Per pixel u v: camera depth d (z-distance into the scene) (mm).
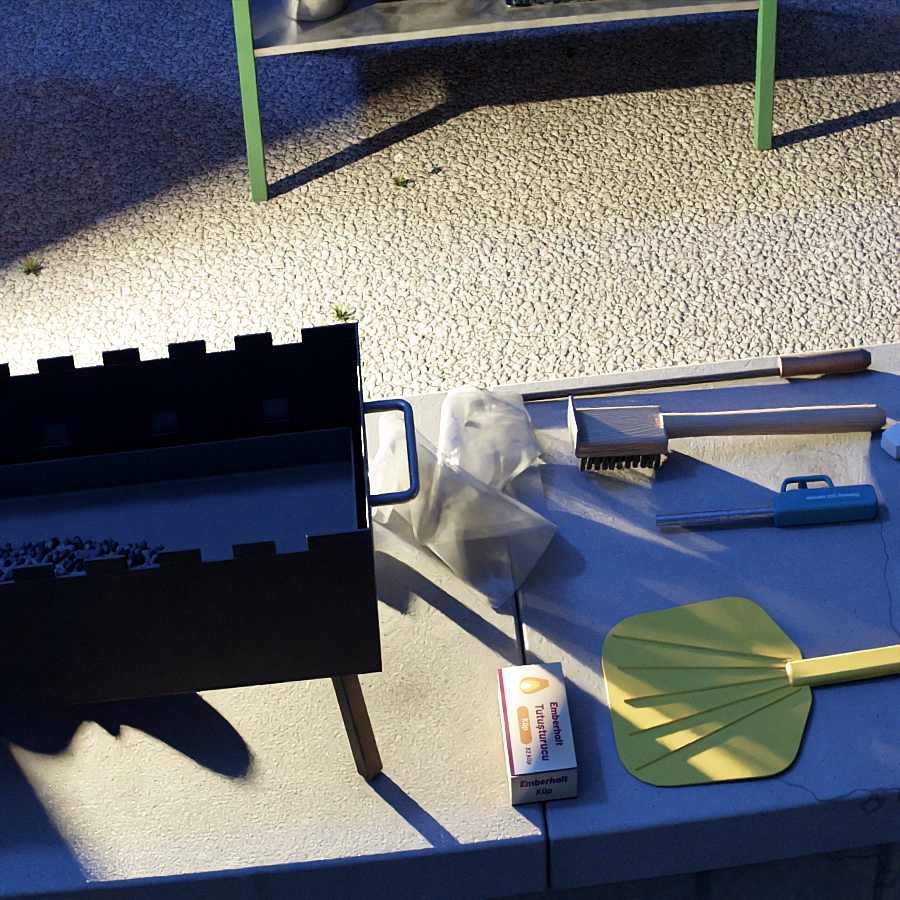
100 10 4681
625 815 1824
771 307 3718
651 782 1846
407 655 1983
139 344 3737
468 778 1866
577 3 3941
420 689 1950
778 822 1831
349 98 4320
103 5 4698
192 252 3940
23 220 4060
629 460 2149
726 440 2188
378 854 1807
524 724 1859
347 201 4037
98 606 1747
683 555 2063
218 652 1790
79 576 1726
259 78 4404
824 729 1883
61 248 3979
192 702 1951
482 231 3937
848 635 1968
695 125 4176
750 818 1823
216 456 1999
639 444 2127
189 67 4458
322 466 2015
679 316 3712
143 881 1797
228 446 1993
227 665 1799
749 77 4306
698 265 3822
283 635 1786
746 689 1918
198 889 1806
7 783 1885
